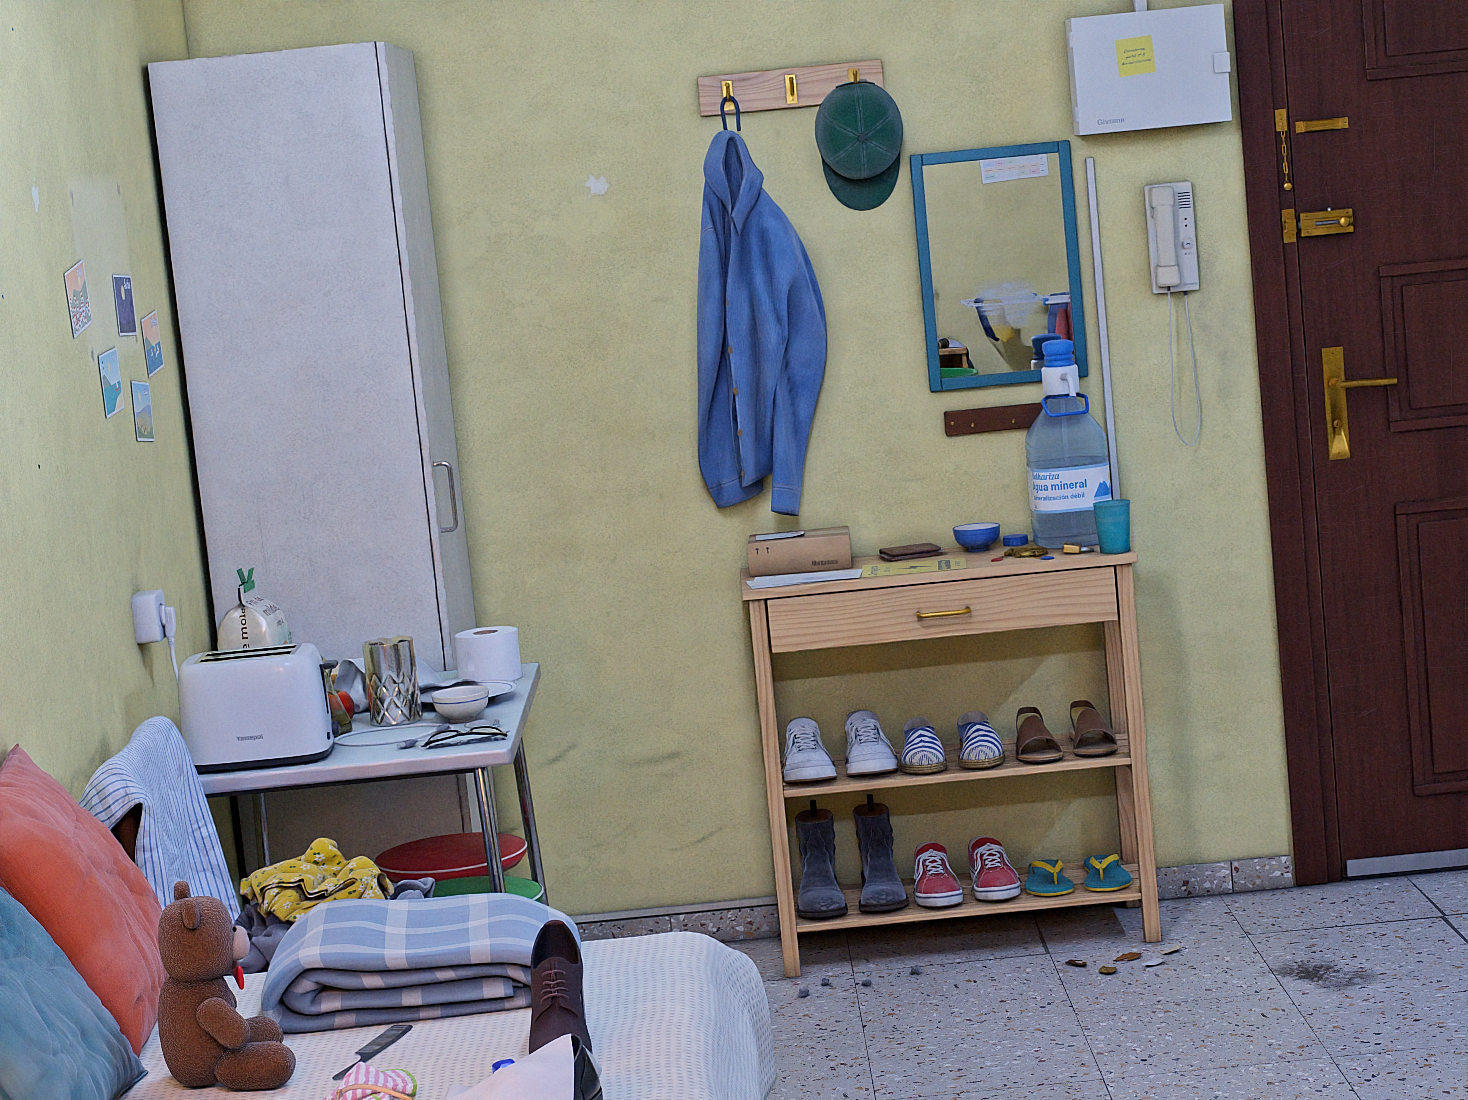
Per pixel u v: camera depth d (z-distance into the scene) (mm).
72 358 4612
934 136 5976
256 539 5519
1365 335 6041
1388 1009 5305
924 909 5896
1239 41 5944
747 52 5949
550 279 6007
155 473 5180
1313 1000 5400
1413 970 5523
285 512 5512
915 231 6001
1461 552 6097
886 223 5998
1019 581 5768
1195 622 6116
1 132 4291
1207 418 6059
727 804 6158
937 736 6143
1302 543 6084
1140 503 6081
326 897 4356
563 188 5982
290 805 5588
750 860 6175
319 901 4327
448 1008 3728
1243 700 6139
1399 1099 4829
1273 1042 5183
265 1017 3617
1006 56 5956
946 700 6133
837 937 6140
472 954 3722
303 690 4737
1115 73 5869
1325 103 5977
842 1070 5260
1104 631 6066
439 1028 3688
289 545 5521
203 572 5545
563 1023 3489
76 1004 3466
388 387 5483
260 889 4374
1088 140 5980
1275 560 6088
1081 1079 5084
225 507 5510
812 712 6133
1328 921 5904
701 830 6165
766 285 5875
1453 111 5982
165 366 5368
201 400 5482
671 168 5979
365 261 5451
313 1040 3689
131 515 4943
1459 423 6060
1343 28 5957
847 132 5852
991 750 5853
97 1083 3375
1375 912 5936
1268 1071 5031
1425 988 5407
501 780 6146
